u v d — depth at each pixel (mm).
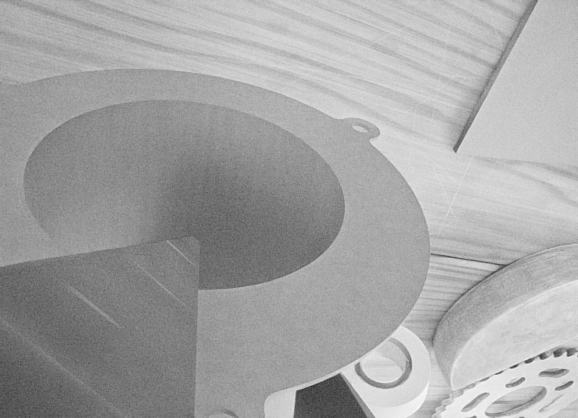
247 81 170
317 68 172
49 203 126
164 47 156
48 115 122
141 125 145
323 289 95
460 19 171
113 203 156
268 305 89
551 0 169
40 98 128
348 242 109
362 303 94
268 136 150
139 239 175
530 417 445
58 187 129
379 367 332
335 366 81
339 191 128
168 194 167
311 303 91
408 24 168
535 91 195
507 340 281
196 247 78
